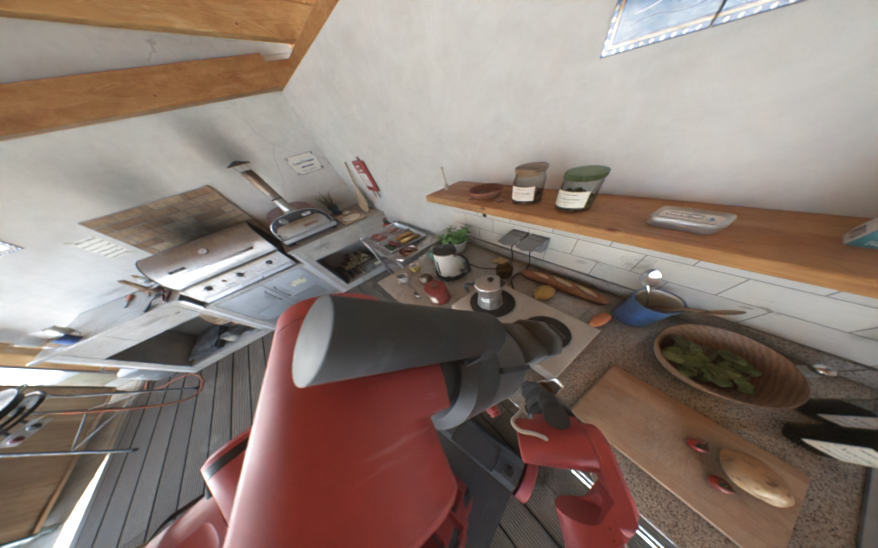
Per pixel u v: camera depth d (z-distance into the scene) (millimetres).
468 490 818
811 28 250
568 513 238
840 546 331
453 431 1031
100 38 1079
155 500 1224
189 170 1531
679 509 389
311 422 59
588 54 386
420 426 70
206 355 1963
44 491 1267
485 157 720
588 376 586
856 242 281
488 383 110
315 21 960
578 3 351
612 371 567
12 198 1203
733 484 386
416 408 73
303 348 59
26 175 1186
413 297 988
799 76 275
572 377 592
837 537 337
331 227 1981
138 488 1291
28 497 1218
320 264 2022
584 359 622
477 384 104
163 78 1151
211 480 172
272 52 1425
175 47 1212
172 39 1192
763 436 435
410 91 726
